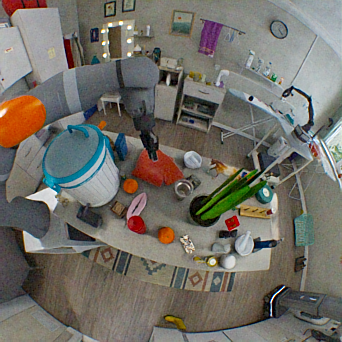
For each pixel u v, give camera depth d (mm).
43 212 451
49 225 466
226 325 686
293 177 2056
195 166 658
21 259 488
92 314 629
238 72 1461
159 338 487
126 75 253
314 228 1200
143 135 419
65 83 193
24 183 966
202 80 1567
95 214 505
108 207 536
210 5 697
